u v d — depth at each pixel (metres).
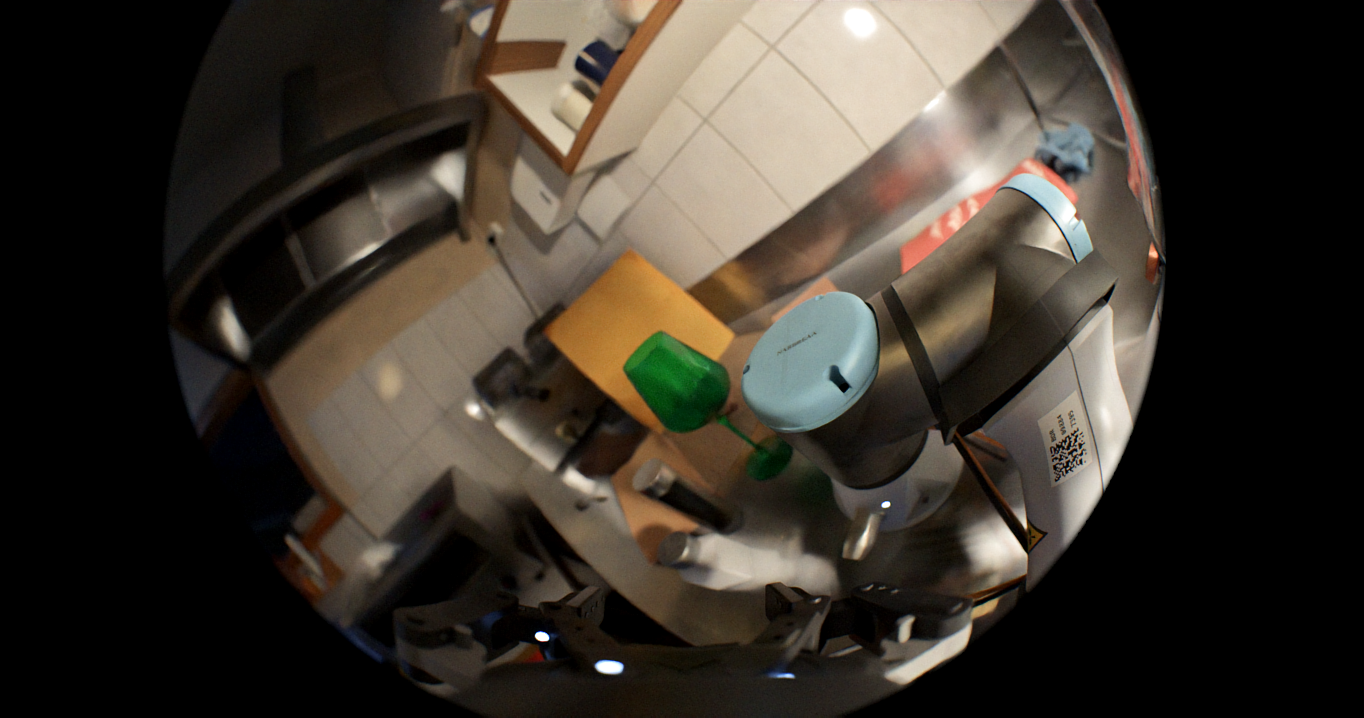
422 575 0.204
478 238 1.385
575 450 0.791
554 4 0.455
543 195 0.689
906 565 0.066
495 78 0.497
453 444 0.828
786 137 0.509
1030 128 0.177
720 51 0.477
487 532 0.405
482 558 0.393
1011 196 0.068
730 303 0.744
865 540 0.096
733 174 0.605
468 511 0.431
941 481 0.093
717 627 0.103
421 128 0.660
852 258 0.521
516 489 0.870
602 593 0.066
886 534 0.107
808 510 0.190
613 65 0.387
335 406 0.544
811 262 0.577
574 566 0.745
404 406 0.778
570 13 0.513
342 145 0.445
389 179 0.929
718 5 0.334
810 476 0.229
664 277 0.723
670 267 0.830
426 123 0.664
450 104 0.750
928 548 0.065
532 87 0.550
